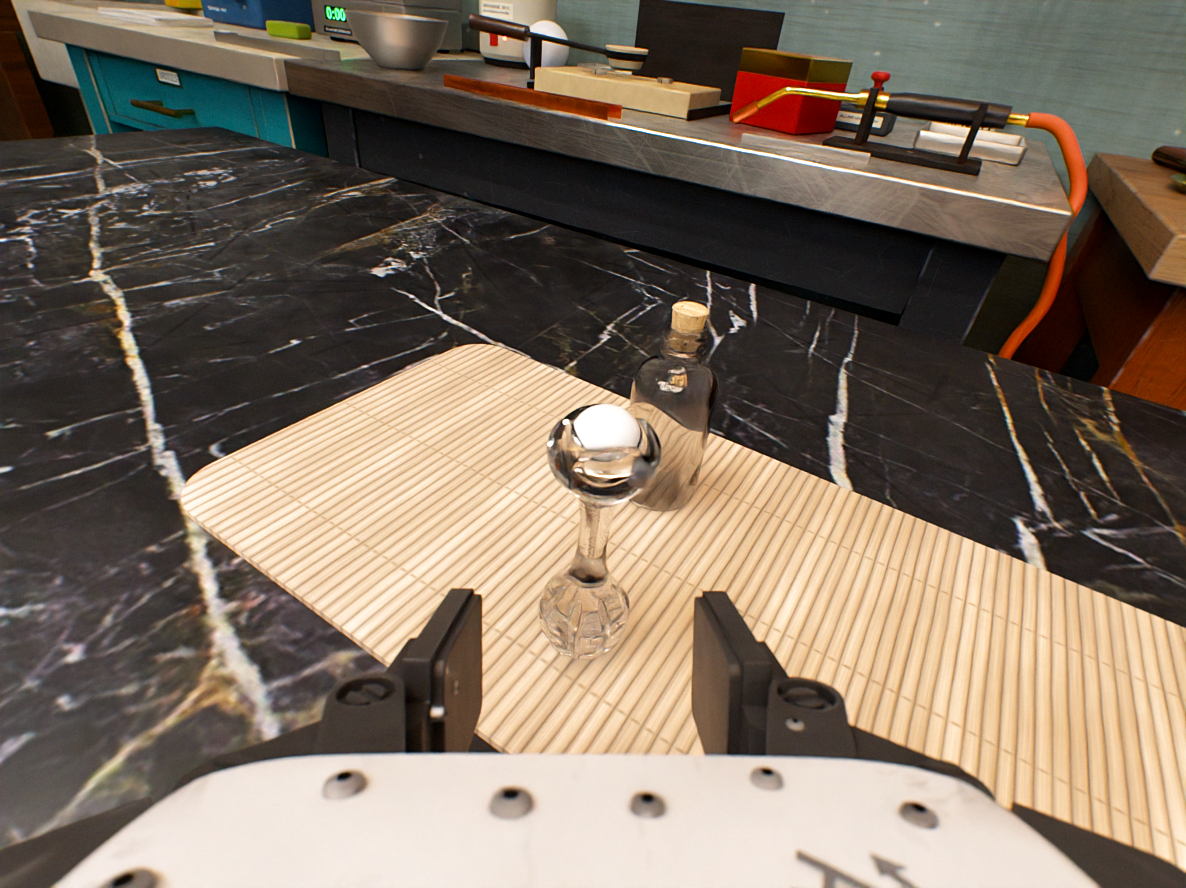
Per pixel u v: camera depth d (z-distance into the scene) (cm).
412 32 85.2
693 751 20.2
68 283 45.0
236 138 89.3
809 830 5.8
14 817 17.2
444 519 28.0
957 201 54.2
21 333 38.6
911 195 55.7
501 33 95.7
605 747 20.0
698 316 24.9
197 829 5.8
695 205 69.9
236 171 74.6
